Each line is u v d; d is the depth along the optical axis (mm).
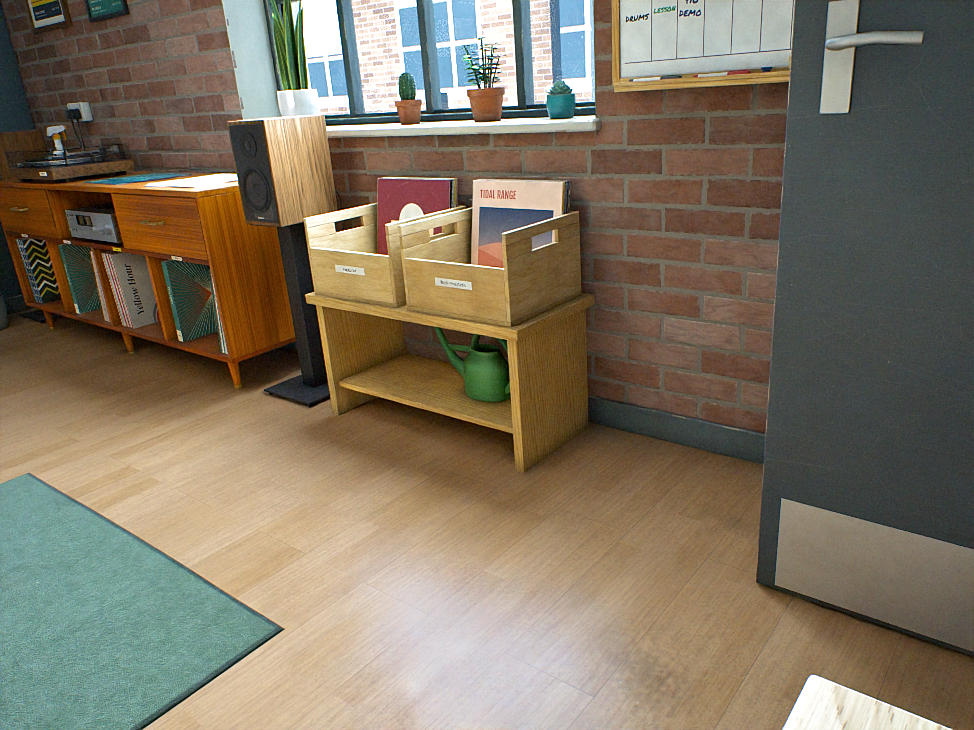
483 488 1975
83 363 3208
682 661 1344
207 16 2859
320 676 1368
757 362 1925
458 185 2355
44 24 3621
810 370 1314
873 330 1228
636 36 1830
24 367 3210
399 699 1303
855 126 1150
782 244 1275
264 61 2951
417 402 2254
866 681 1273
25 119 4029
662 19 1778
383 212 2450
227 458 2245
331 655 1418
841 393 1293
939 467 1232
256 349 2735
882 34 1037
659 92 1859
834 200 1202
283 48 2688
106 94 3495
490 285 1892
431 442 2257
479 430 2314
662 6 1768
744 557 1620
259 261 2683
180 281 2847
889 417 1256
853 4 1096
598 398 2263
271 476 2118
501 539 1746
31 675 1413
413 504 1922
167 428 2488
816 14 1134
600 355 2227
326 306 2314
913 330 1191
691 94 1810
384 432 2346
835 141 1174
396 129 2385
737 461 2022
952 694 1235
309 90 2725
